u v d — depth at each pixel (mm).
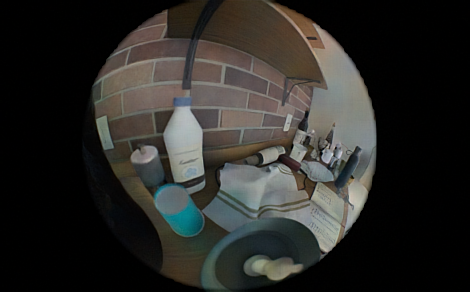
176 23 54
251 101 333
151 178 116
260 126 415
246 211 179
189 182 211
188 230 116
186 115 156
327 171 316
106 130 109
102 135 100
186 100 144
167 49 126
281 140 542
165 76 169
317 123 632
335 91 367
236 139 382
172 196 119
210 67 213
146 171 107
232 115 323
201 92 241
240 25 87
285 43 111
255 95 328
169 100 207
